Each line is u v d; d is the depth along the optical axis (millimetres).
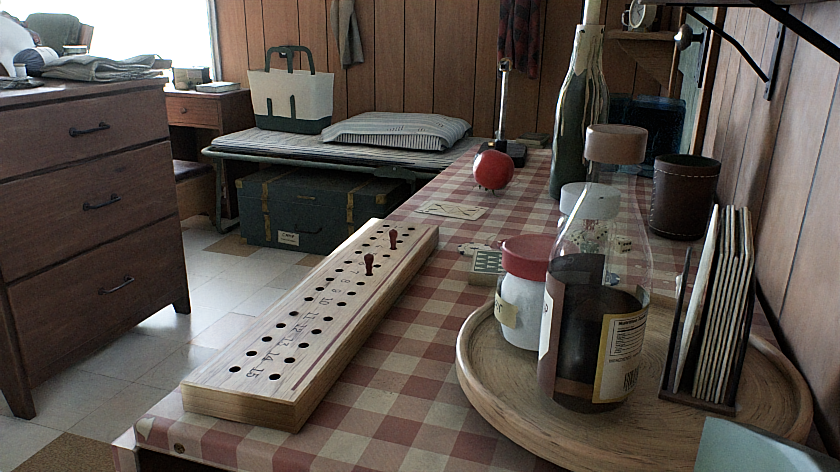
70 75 1649
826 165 479
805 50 575
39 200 1481
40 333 1529
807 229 505
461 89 2895
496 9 2732
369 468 359
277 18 3064
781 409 374
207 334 1973
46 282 1528
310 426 395
